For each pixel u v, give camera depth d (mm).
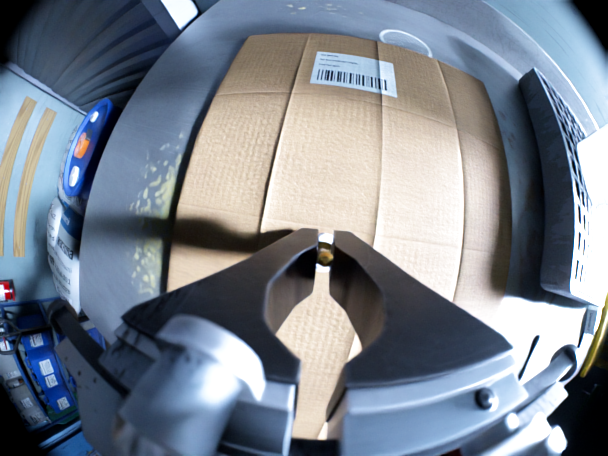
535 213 107
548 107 74
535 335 87
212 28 169
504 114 121
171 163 142
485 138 117
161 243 134
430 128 122
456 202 115
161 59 171
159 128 149
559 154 73
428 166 119
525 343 89
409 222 117
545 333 80
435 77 127
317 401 106
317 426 102
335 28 148
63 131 571
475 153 117
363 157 124
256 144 131
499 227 108
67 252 502
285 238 82
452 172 117
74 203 506
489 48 133
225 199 128
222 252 124
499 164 113
